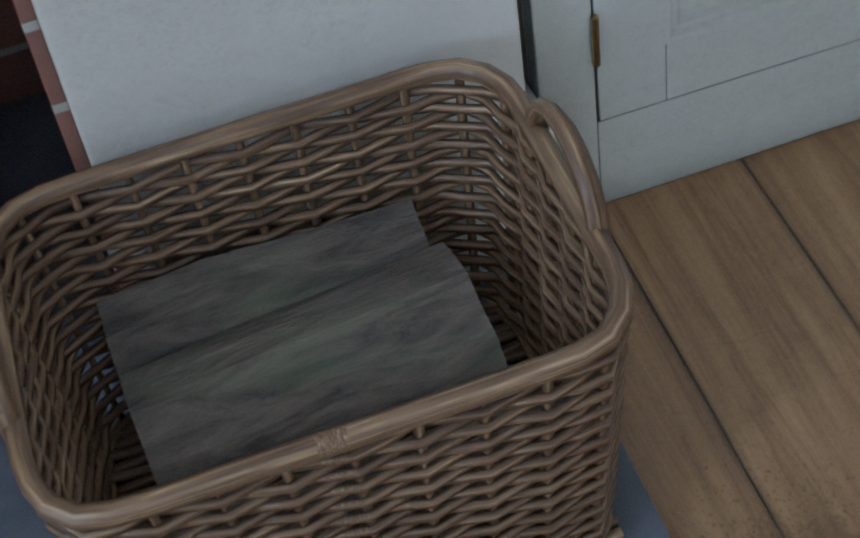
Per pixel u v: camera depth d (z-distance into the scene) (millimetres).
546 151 1038
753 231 1333
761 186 1369
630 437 1201
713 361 1242
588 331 1054
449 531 1019
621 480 1161
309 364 1089
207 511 911
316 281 1146
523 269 1179
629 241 1340
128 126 1106
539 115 1018
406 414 903
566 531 1068
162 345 1126
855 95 1386
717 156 1380
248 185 1124
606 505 1089
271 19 1085
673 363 1246
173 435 1067
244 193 1127
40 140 1497
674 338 1263
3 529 1188
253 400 1077
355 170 1148
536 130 1052
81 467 1086
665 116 1322
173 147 1082
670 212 1358
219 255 1149
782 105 1363
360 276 1148
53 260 1104
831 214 1336
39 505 886
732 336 1257
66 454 1053
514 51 1181
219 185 1118
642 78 1279
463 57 1168
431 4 1123
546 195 1057
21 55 1508
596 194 978
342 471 924
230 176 1114
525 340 1244
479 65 1103
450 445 941
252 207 1137
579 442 994
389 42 1135
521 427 956
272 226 1200
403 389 1086
